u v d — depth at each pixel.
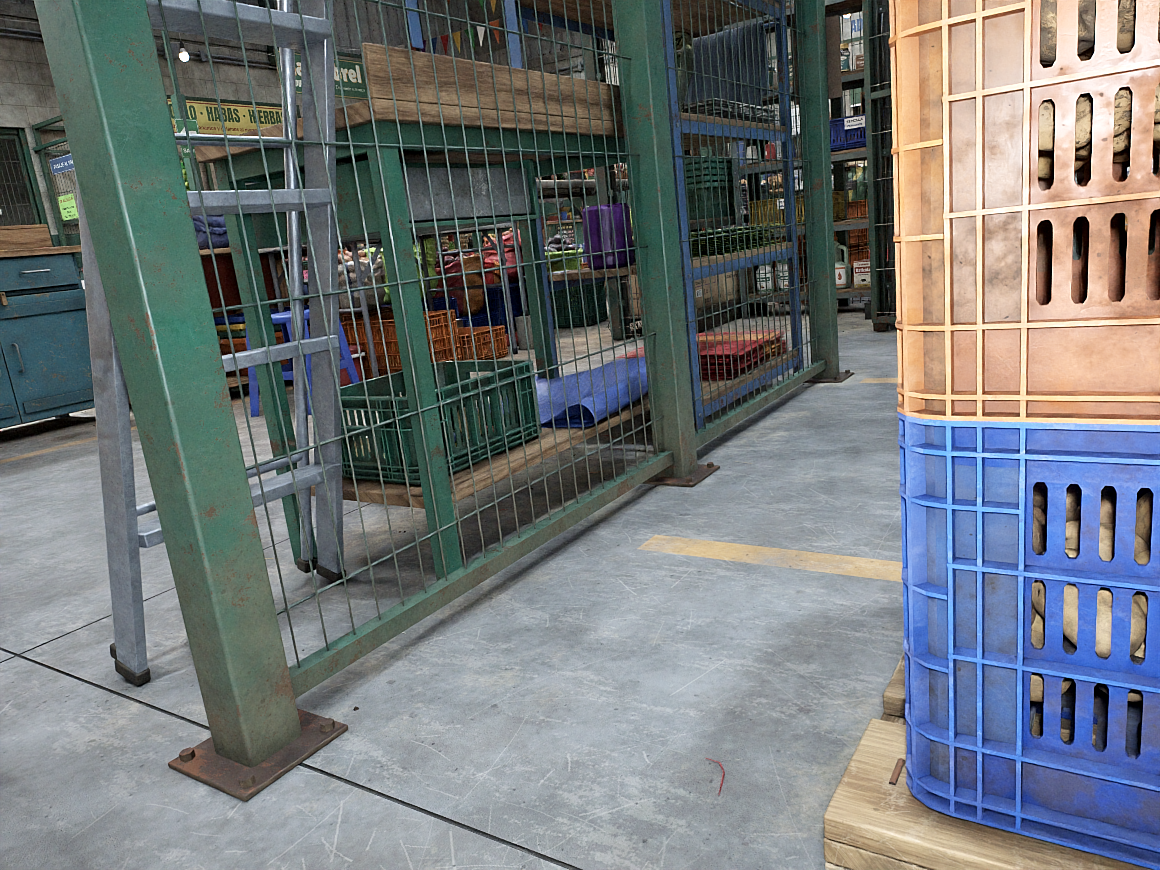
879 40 3.687
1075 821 0.573
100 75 0.851
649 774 0.945
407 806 0.942
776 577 1.420
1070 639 0.562
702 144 2.901
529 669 1.208
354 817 0.929
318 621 1.455
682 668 1.163
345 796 0.968
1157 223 0.736
